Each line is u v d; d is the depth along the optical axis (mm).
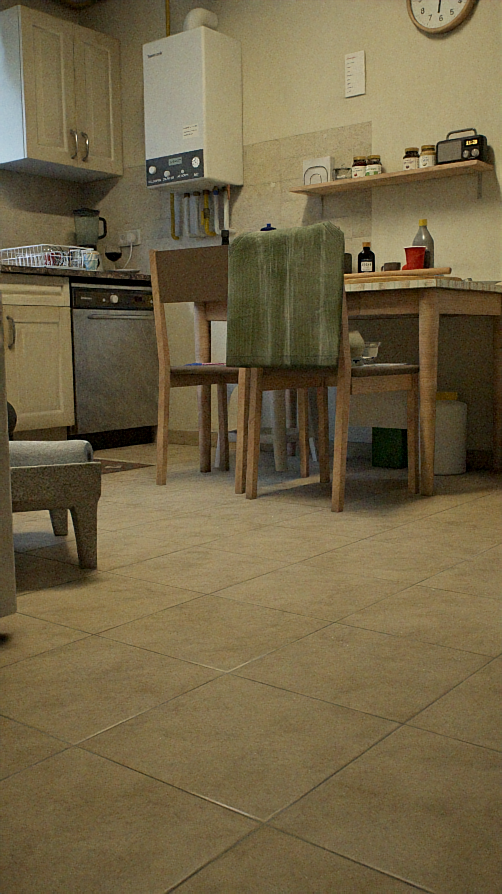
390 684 1405
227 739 1220
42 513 2878
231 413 4535
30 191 4757
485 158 3509
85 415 4388
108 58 4707
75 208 5007
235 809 1037
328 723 1266
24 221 4739
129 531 2582
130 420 4633
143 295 4645
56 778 1117
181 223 4615
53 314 4207
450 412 3519
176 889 886
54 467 2012
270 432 4128
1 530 1628
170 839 976
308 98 4052
